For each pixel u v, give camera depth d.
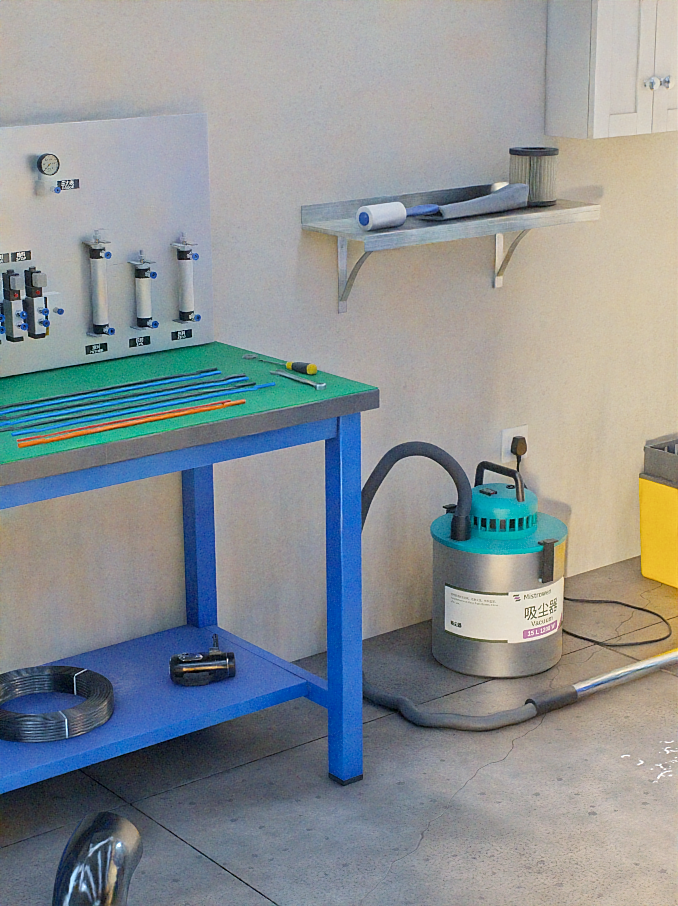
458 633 3.968
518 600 3.912
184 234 3.514
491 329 4.248
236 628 3.956
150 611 3.798
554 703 3.779
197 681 3.484
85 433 2.961
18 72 3.339
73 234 3.389
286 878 3.125
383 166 3.934
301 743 3.656
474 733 3.695
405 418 4.137
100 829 2.663
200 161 3.532
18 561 3.568
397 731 3.708
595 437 4.560
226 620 3.933
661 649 4.128
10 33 3.312
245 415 3.092
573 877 3.119
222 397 3.206
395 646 4.161
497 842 3.244
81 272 3.417
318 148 3.812
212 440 3.056
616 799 3.403
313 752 3.614
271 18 3.666
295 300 3.862
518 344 4.315
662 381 4.676
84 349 3.458
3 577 3.554
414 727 3.726
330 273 3.906
